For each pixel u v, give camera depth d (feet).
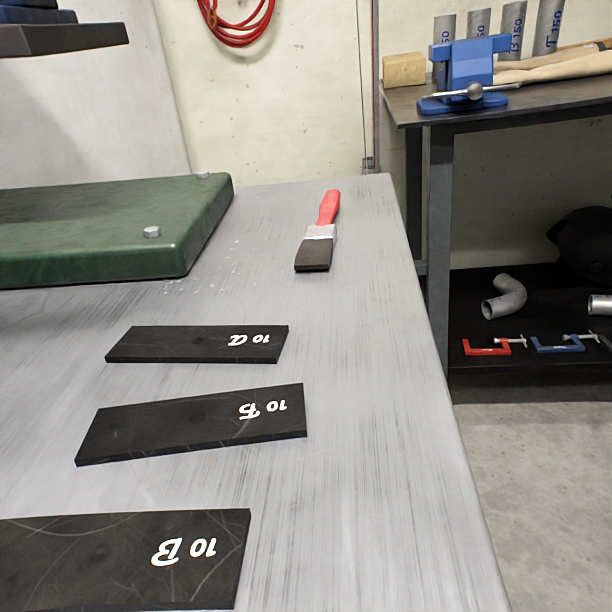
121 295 1.486
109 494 0.844
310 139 6.176
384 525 0.734
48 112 3.583
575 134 5.947
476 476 4.515
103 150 4.283
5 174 3.114
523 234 6.533
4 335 1.355
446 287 4.271
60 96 3.741
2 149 3.110
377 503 0.767
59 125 3.695
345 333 1.174
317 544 0.720
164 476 0.862
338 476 0.817
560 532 4.011
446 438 0.862
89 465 0.906
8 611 0.687
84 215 1.805
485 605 0.632
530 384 5.468
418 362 1.049
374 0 3.766
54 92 3.675
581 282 5.694
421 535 0.715
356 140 6.140
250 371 1.088
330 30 5.631
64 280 1.562
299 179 6.412
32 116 3.410
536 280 5.841
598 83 3.710
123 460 0.904
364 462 0.836
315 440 0.890
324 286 1.391
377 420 0.916
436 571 0.671
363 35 5.629
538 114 3.619
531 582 3.715
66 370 1.176
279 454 0.872
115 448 0.910
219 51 5.813
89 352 1.232
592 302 5.181
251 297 1.383
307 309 1.291
